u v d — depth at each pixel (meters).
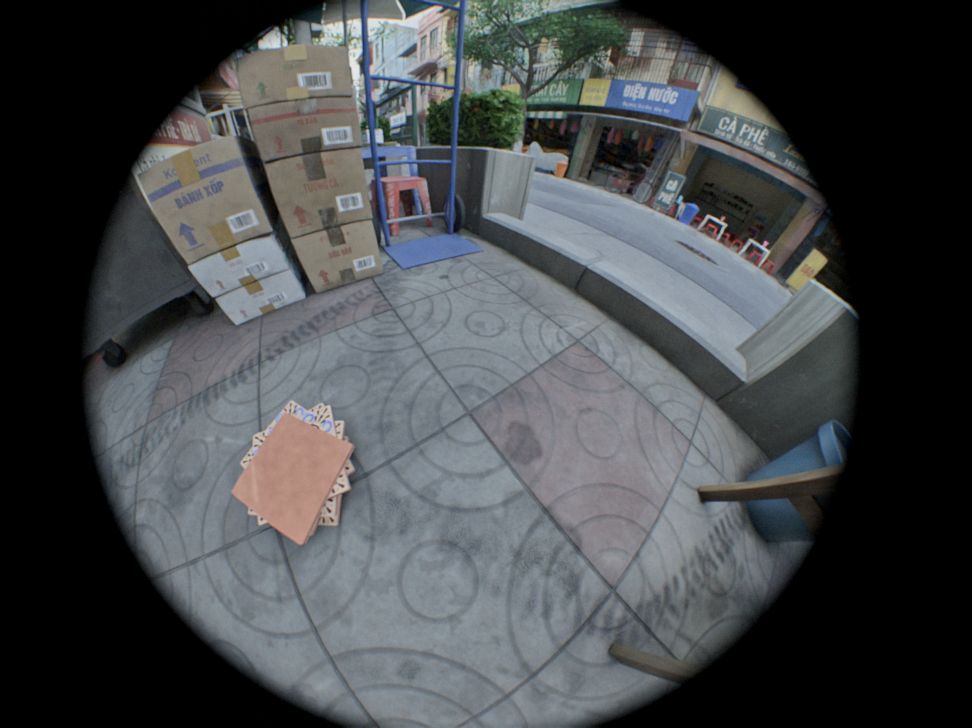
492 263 0.821
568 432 0.383
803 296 0.273
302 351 0.456
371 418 0.371
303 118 0.276
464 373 0.455
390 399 0.400
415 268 0.747
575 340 0.557
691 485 0.309
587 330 0.592
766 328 0.403
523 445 0.362
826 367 0.183
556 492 0.312
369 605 0.191
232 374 0.390
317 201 0.428
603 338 0.576
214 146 0.205
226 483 0.249
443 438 0.360
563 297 0.700
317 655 0.130
